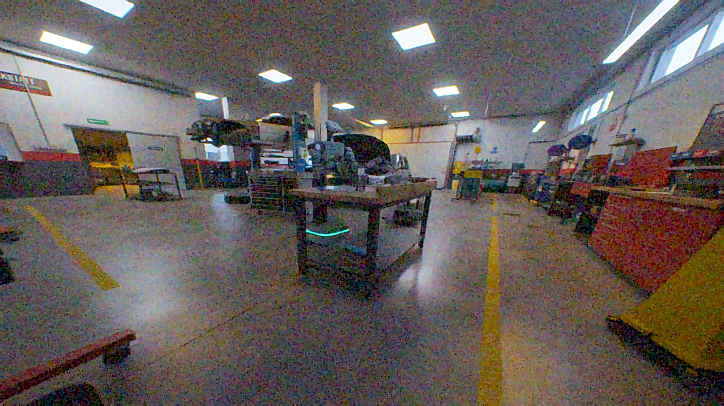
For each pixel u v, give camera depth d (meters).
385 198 1.192
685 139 2.420
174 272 1.684
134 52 4.597
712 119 2.058
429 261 2.024
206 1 3.109
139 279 1.568
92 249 2.082
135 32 3.895
